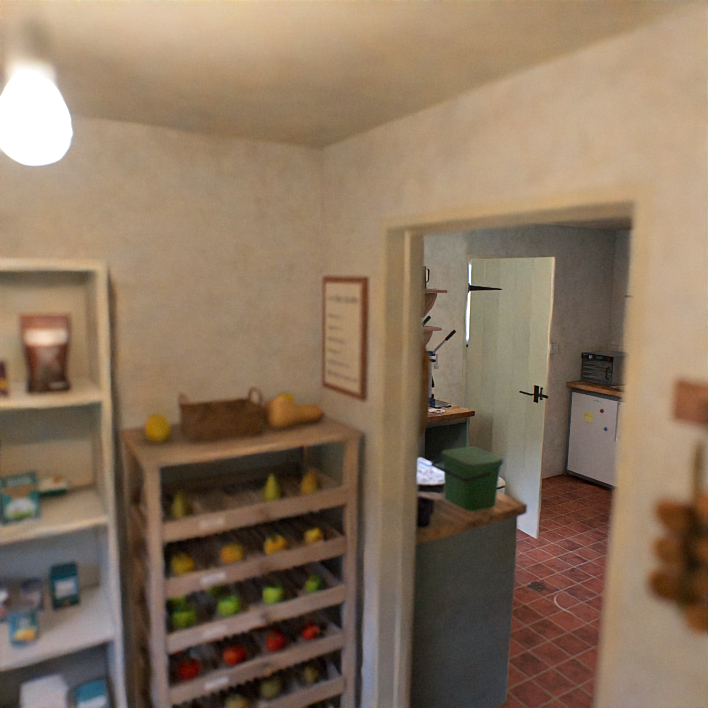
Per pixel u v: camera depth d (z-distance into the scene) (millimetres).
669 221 1040
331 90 1470
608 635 1190
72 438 1831
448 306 4547
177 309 1962
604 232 5398
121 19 1060
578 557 3838
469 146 1478
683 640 1054
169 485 1980
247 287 2079
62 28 1098
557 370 5285
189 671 1787
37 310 1739
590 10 997
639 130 1078
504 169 1379
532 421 4069
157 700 1689
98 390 1609
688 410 1010
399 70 1319
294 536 2078
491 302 4403
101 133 1779
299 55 1235
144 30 1109
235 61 1274
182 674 1786
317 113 1683
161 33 1123
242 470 2152
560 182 1242
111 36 1137
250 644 2005
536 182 1298
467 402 4722
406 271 1868
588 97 1169
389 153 1783
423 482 2566
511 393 4250
